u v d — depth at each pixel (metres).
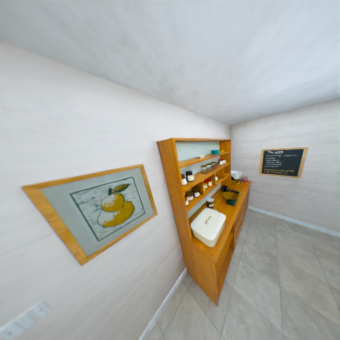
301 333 0.666
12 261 0.295
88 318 0.450
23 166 0.294
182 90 0.553
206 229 0.729
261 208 1.809
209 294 0.835
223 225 0.815
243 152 1.719
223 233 0.787
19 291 0.309
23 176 0.295
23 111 0.286
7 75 0.264
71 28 0.245
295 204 1.454
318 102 1.013
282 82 0.580
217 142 1.368
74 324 0.415
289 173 1.385
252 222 1.622
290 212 1.527
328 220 1.275
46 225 0.336
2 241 0.280
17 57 0.272
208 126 1.144
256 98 0.760
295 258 1.080
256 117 1.372
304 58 0.418
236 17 0.258
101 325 0.493
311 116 1.111
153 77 0.434
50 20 0.227
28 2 0.199
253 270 1.017
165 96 0.596
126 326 0.597
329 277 0.911
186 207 0.724
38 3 0.201
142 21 0.246
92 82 0.387
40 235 0.329
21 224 0.300
